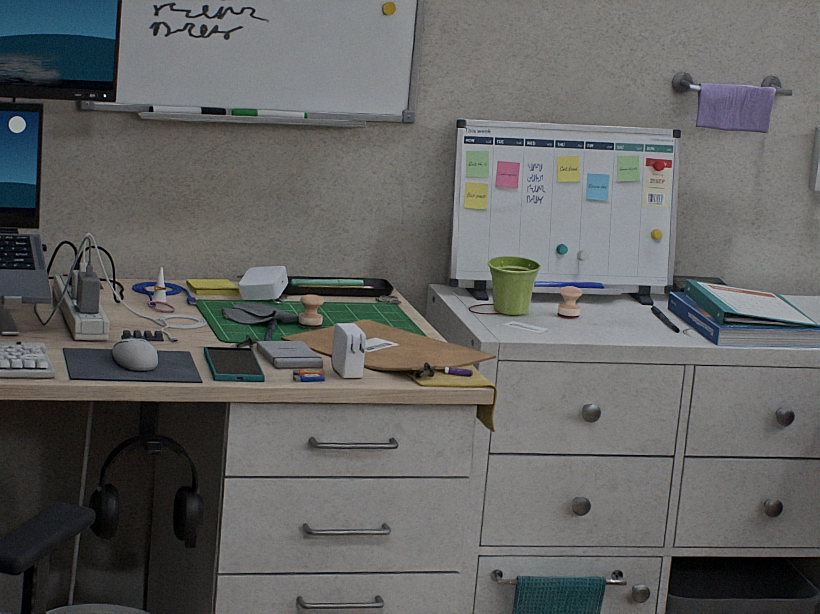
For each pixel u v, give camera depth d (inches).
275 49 168.38
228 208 170.95
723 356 164.23
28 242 157.71
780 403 166.15
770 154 180.22
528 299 167.51
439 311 171.22
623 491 165.28
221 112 167.34
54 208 167.86
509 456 162.81
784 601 171.59
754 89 175.10
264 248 172.36
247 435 147.78
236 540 149.36
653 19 175.22
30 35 155.10
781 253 182.51
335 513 150.53
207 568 152.50
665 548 167.12
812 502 168.62
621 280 174.49
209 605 151.61
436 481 151.68
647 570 167.20
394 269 175.19
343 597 152.12
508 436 162.42
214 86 167.98
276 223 172.10
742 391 165.30
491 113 173.99
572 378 162.35
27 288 152.56
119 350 147.26
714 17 176.34
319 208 172.61
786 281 183.21
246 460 148.18
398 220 174.31
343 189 172.69
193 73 167.38
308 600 151.58
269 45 168.20
